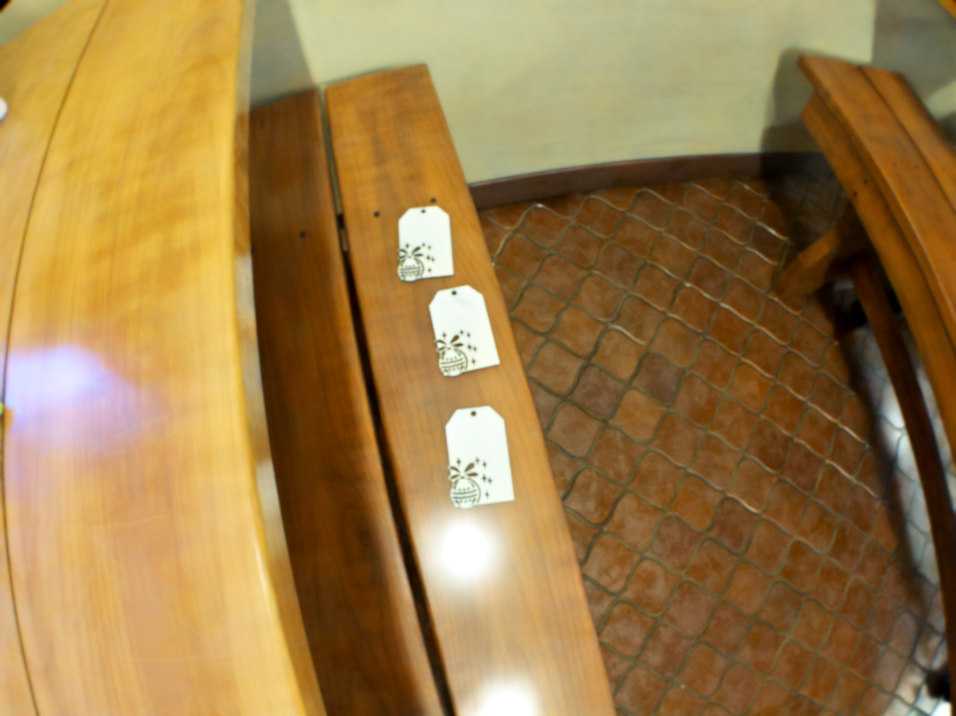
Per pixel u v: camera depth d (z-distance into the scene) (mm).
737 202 1091
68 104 275
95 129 265
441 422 525
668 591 924
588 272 1051
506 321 546
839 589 915
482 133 869
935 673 864
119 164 256
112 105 270
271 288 557
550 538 502
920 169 607
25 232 251
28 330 234
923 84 751
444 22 616
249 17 305
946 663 866
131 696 196
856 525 940
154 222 244
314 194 582
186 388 224
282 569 224
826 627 900
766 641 900
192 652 201
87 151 261
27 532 211
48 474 217
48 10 348
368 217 574
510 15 622
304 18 547
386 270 559
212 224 242
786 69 762
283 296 555
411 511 508
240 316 238
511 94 787
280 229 573
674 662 897
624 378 1005
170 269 237
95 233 245
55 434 221
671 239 1068
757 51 719
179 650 201
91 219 247
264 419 247
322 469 516
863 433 979
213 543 210
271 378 536
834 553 930
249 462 219
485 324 541
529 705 470
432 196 578
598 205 1084
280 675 199
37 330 233
